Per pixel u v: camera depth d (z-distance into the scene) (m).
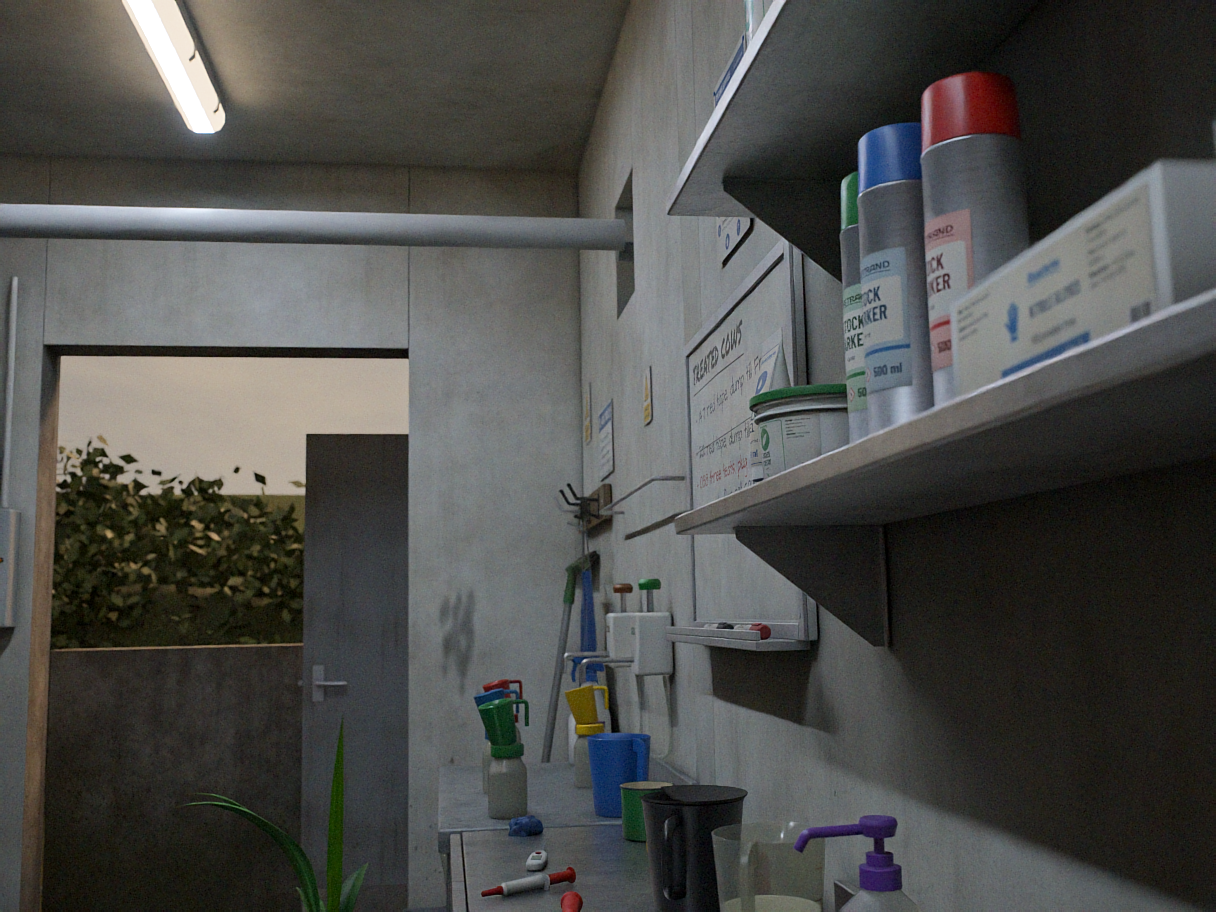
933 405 0.840
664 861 1.380
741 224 1.776
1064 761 0.869
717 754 1.969
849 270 0.962
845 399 1.041
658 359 2.500
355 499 4.911
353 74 3.231
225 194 3.809
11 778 3.502
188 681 4.883
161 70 2.992
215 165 3.816
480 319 3.867
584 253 3.799
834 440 1.038
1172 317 0.417
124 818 4.783
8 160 3.731
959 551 1.045
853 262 0.958
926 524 1.116
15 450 3.622
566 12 2.920
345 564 4.871
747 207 1.247
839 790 1.363
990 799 0.986
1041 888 0.903
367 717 4.806
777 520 1.127
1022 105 0.929
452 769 2.821
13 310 3.637
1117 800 0.800
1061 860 0.873
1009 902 0.954
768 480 0.935
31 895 3.561
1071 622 0.859
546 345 3.886
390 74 3.235
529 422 3.845
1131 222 0.494
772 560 1.201
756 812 1.725
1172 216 0.470
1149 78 0.762
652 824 1.448
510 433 3.832
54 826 4.745
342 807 2.560
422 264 3.865
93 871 4.743
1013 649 0.946
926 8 0.899
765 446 1.080
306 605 4.826
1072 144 0.856
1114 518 0.803
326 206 3.847
